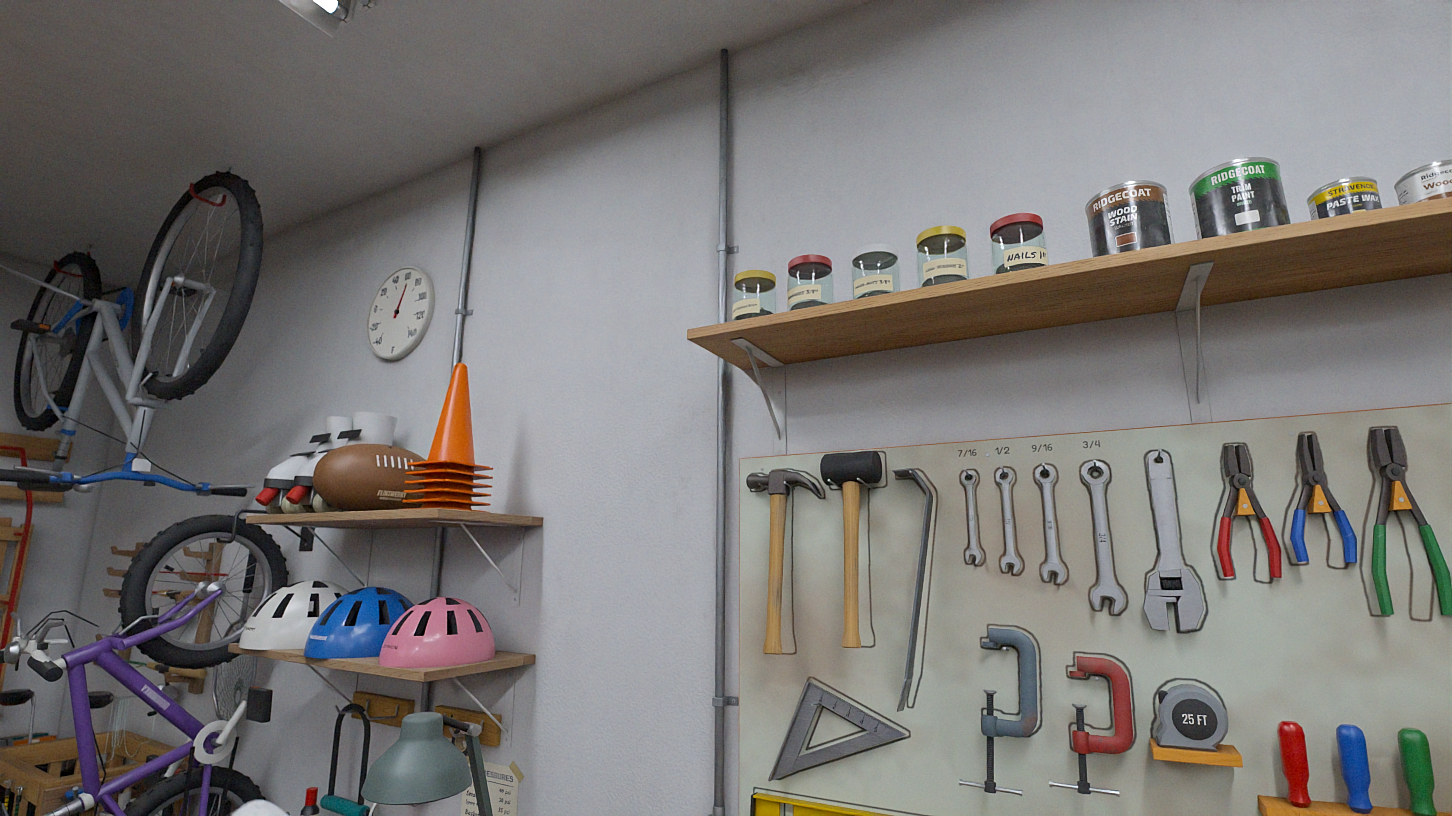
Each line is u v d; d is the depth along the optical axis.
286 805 1.761
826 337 1.151
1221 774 0.864
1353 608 0.833
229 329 1.680
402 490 1.530
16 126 1.747
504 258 1.765
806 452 1.255
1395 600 0.815
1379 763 0.791
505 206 1.806
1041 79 1.182
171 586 2.271
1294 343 0.933
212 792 1.677
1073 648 0.975
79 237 2.386
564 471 1.523
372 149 1.891
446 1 1.381
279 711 1.850
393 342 1.897
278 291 2.302
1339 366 0.903
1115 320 1.051
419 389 1.826
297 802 1.742
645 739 1.295
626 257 1.563
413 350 1.872
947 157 1.238
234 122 1.760
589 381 1.541
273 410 2.165
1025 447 1.061
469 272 1.823
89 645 1.492
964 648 1.045
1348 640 0.829
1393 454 0.833
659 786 1.261
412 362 1.863
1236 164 0.861
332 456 1.464
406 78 1.608
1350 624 0.831
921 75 1.296
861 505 1.168
